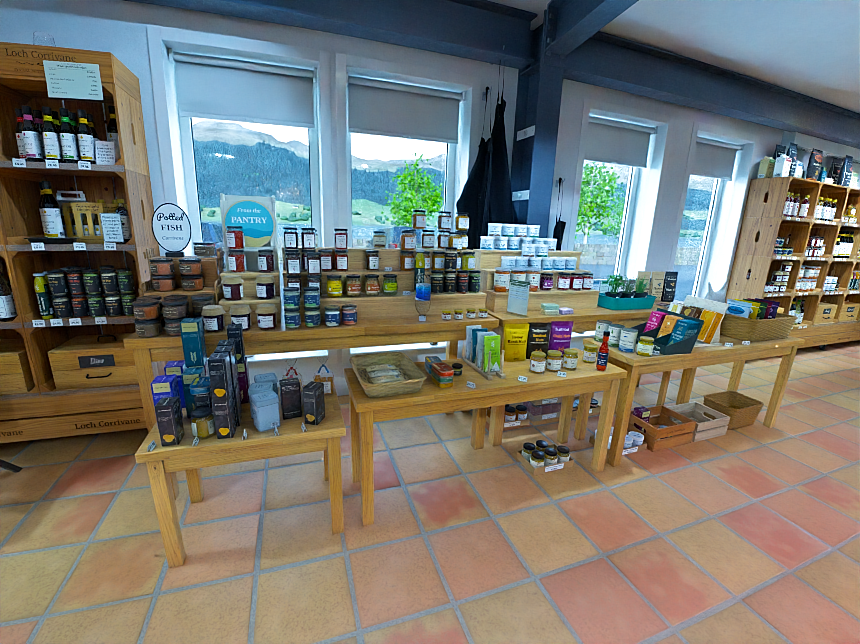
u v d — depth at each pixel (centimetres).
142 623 108.3
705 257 382.8
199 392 123.0
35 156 155.7
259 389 134.9
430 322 177.4
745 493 175.4
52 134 155.6
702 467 195.3
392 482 177.5
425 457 197.8
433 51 221.0
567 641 109.0
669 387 298.8
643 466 195.4
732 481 184.1
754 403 242.8
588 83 258.7
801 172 352.4
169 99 195.5
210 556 132.9
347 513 157.0
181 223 163.5
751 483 182.7
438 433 221.4
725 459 202.8
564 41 210.0
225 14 183.8
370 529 149.1
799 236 350.7
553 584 127.6
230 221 167.5
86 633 104.0
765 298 381.9
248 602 117.1
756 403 241.8
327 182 227.2
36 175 174.2
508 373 167.4
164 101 190.8
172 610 112.8
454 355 234.7
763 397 284.6
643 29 237.1
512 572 132.0
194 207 226.5
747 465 197.6
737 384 257.8
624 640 109.3
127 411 190.6
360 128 237.6
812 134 340.1
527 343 185.6
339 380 262.0
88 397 183.0
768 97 309.0
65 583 118.6
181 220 163.2
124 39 179.2
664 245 330.5
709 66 272.9
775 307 222.6
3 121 155.9
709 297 214.1
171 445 118.1
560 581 128.8
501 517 157.9
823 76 284.7
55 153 157.6
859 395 292.6
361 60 216.1
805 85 301.0
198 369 135.7
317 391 132.0
